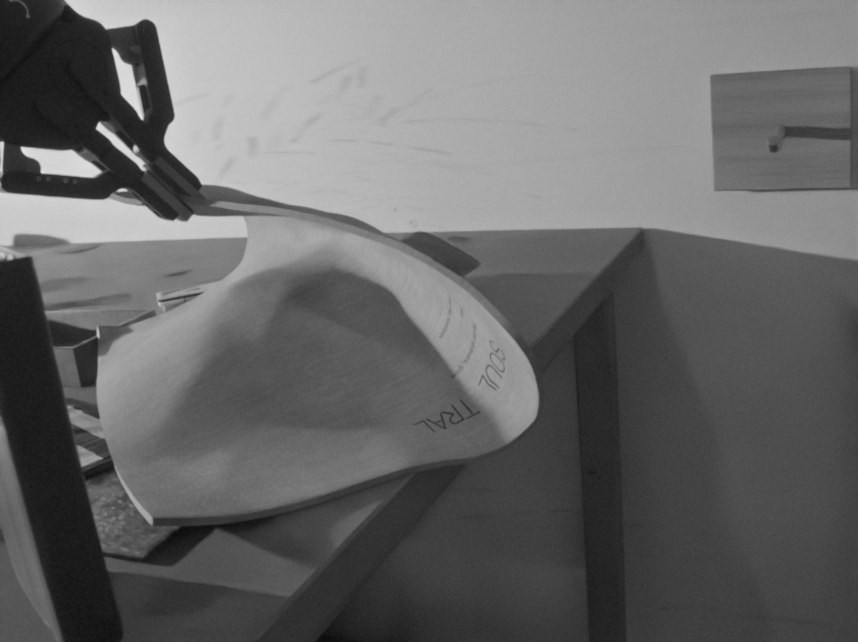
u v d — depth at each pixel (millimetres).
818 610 1017
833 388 936
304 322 521
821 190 883
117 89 472
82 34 457
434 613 1256
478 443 460
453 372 489
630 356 1022
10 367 278
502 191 1027
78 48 457
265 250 644
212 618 328
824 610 1014
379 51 1037
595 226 994
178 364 516
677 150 932
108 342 631
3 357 276
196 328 536
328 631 1354
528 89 978
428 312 503
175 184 497
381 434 465
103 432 490
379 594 1288
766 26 858
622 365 1030
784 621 1039
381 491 417
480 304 390
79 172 1285
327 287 536
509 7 959
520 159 1006
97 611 310
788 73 844
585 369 971
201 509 396
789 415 965
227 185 1182
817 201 888
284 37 1082
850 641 1011
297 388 495
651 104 928
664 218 959
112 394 522
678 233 958
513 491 1141
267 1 1076
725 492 1023
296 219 597
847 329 913
